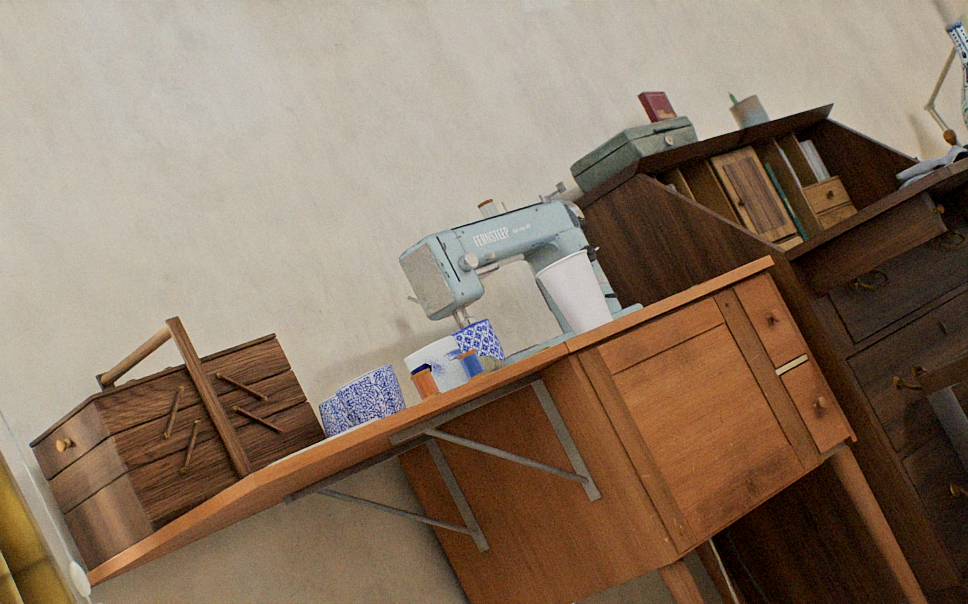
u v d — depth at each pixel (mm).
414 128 2953
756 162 3289
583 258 2376
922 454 2790
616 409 2278
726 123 3721
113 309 2323
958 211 3297
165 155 2515
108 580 2131
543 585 2397
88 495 2015
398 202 2837
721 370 2499
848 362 2755
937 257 3146
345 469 2325
